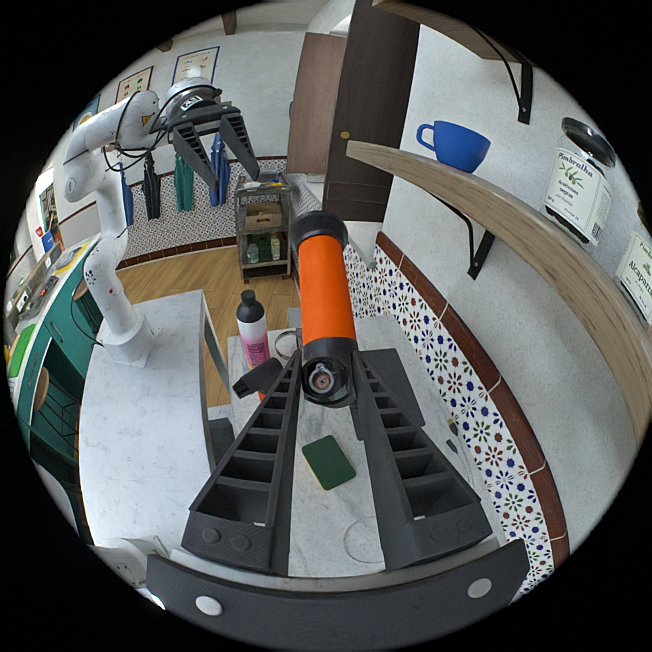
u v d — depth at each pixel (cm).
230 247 261.6
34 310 40.5
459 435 46.0
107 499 18.9
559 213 12.1
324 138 119.2
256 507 5.4
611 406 12.6
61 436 54.8
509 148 23.3
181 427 36.4
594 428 15.1
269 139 185.7
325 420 46.7
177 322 54.1
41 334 45.5
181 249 238.9
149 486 25.9
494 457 36.0
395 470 5.8
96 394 34.1
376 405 9.0
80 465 20.1
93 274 26.7
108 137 13.0
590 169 6.3
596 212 8.3
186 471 30.8
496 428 36.5
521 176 23.9
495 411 37.2
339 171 63.0
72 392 87.2
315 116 105.6
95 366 38.8
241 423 43.4
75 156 9.9
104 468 23.6
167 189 180.8
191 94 14.4
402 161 18.9
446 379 51.8
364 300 90.4
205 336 72.9
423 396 52.9
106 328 39.4
